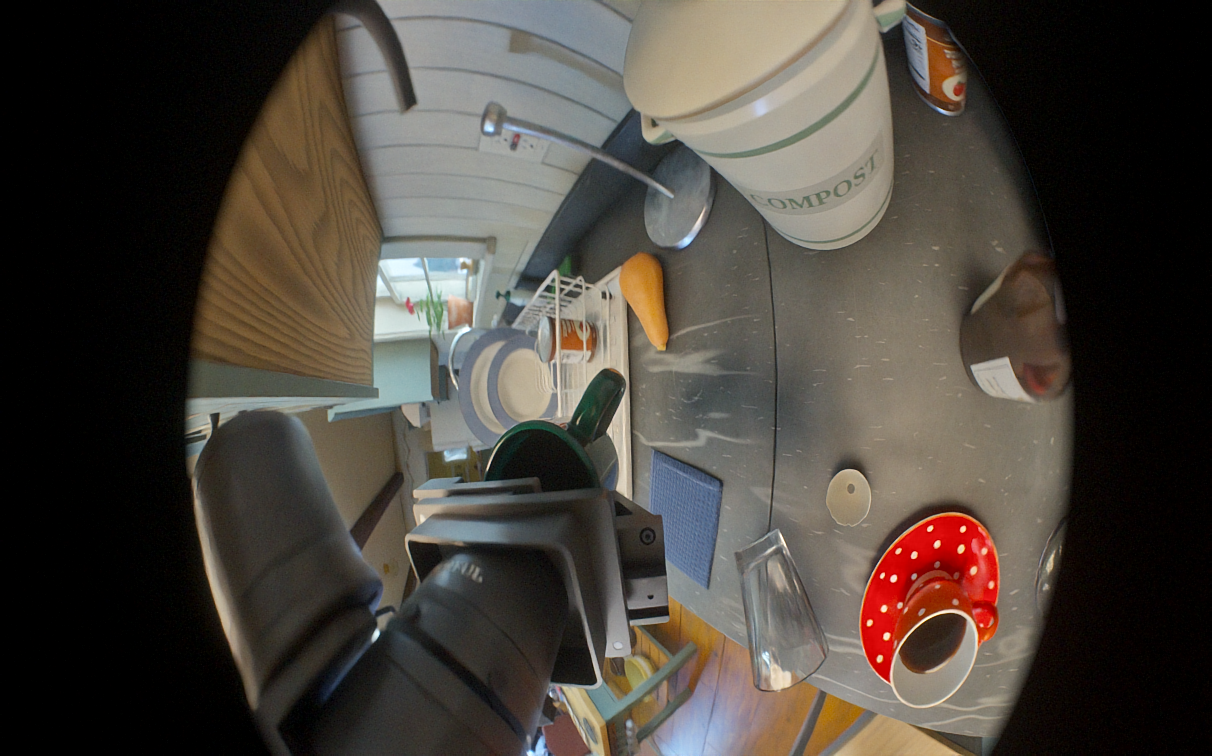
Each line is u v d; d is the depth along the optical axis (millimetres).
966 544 74
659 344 366
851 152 76
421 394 1218
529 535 78
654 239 363
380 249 344
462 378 542
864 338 166
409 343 1146
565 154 333
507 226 500
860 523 176
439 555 98
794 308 222
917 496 128
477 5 75
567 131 288
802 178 106
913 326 124
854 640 167
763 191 137
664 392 393
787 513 244
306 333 129
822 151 82
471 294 867
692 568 358
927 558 109
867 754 138
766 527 266
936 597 75
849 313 175
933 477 115
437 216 385
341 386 219
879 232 134
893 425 149
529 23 119
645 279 336
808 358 216
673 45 70
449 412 2715
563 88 214
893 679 85
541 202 446
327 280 161
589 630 79
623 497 151
